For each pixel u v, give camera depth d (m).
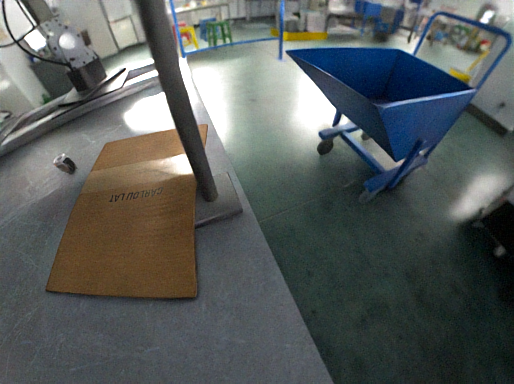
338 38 3.515
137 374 0.134
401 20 3.348
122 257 0.199
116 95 0.442
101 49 3.709
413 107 0.509
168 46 0.096
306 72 0.788
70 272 0.186
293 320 0.165
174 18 1.615
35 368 0.122
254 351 0.150
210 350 0.151
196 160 0.175
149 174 0.271
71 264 0.192
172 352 0.148
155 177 0.266
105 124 0.378
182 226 0.212
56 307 0.163
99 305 0.169
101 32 3.420
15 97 1.325
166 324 0.163
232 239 0.214
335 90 0.669
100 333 0.153
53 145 0.358
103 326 0.157
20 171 0.315
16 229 0.224
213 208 0.224
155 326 0.161
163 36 0.090
